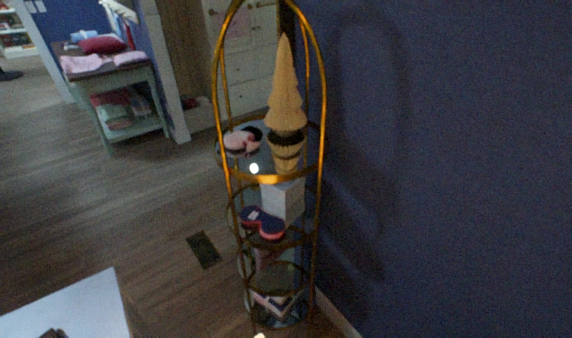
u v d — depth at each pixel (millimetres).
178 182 2838
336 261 1479
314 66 1066
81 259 2170
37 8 3678
